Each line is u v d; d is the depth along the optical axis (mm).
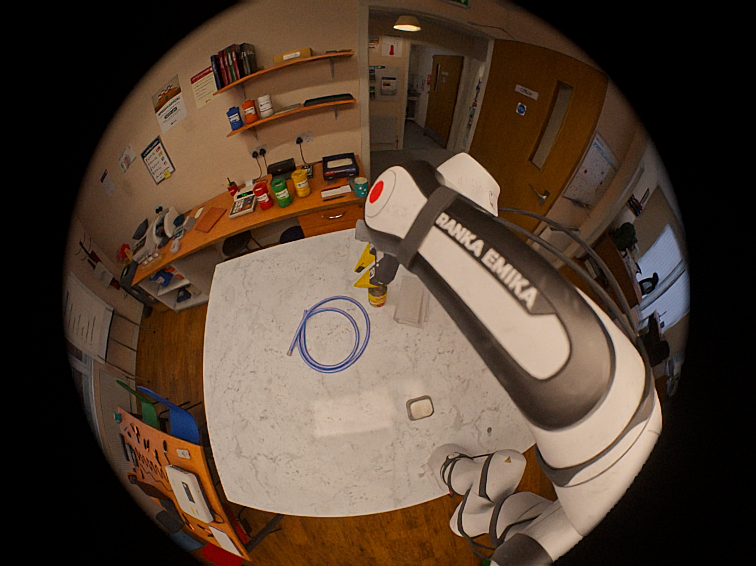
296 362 706
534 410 58
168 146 549
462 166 195
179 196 969
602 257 1472
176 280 1234
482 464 309
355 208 1120
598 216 874
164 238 967
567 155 495
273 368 689
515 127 763
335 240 977
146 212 824
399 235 142
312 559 472
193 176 913
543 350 60
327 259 923
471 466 344
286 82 651
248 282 866
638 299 804
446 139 2885
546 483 719
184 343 1350
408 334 764
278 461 515
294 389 657
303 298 830
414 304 754
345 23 333
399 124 2479
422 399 625
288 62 445
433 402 643
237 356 699
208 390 611
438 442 571
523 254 72
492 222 88
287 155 1156
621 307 1161
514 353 72
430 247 117
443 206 106
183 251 897
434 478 493
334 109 935
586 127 269
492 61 524
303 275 883
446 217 107
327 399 647
